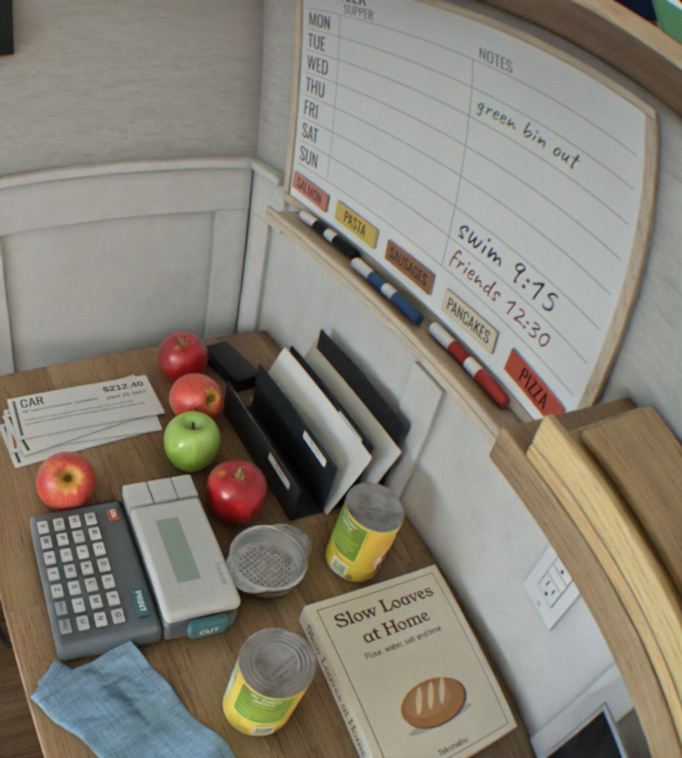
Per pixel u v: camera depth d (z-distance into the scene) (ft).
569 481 0.966
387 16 1.476
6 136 2.624
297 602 2.460
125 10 2.172
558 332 1.501
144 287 3.573
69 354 3.795
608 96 0.719
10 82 2.386
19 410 3.140
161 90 2.608
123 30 2.273
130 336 3.821
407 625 2.262
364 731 2.000
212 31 2.346
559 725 1.774
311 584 2.512
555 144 1.121
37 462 2.946
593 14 0.261
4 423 3.117
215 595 2.266
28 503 2.792
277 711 1.942
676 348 1.000
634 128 0.698
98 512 2.603
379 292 2.275
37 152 2.743
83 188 2.943
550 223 1.338
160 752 2.070
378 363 2.662
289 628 2.387
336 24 1.794
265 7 2.220
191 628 2.240
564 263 1.354
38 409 3.142
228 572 2.332
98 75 2.468
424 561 2.568
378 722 2.017
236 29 2.347
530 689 1.998
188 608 2.235
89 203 3.023
